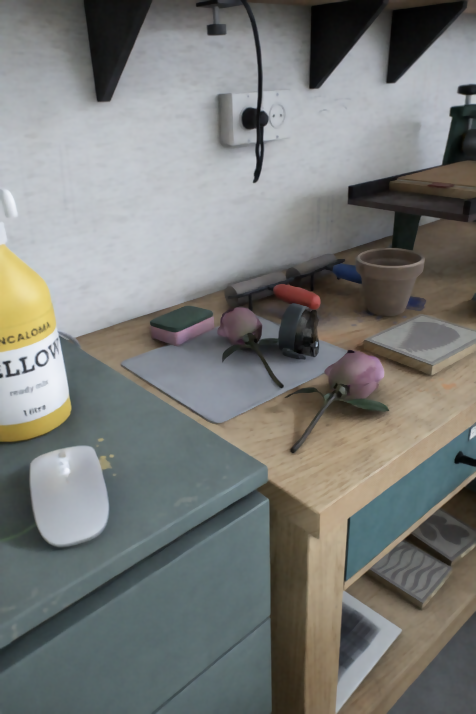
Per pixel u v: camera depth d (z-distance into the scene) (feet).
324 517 1.866
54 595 1.262
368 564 2.445
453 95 4.915
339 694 3.133
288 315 2.756
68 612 1.328
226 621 1.701
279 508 2.001
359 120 4.217
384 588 3.793
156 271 3.426
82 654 1.339
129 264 3.285
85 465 1.549
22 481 1.622
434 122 4.855
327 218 4.322
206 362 2.832
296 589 2.206
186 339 3.041
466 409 2.376
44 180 2.815
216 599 1.632
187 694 1.682
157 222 3.323
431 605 3.665
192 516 1.489
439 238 4.775
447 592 3.751
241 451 1.712
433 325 3.013
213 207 3.563
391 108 4.419
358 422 2.308
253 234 3.863
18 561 1.351
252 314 2.919
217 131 3.407
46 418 1.808
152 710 1.591
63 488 1.469
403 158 4.724
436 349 2.754
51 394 1.800
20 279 1.660
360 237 4.671
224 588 1.641
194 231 3.522
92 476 1.512
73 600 1.302
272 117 3.497
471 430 2.744
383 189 3.808
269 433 2.259
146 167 3.165
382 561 3.924
